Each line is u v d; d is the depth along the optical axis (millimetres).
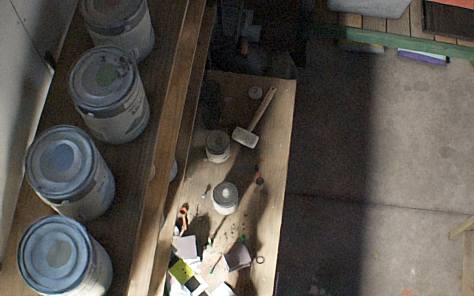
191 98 2014
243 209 2389
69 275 1038
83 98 1193
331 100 3614
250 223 2365
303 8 3140
